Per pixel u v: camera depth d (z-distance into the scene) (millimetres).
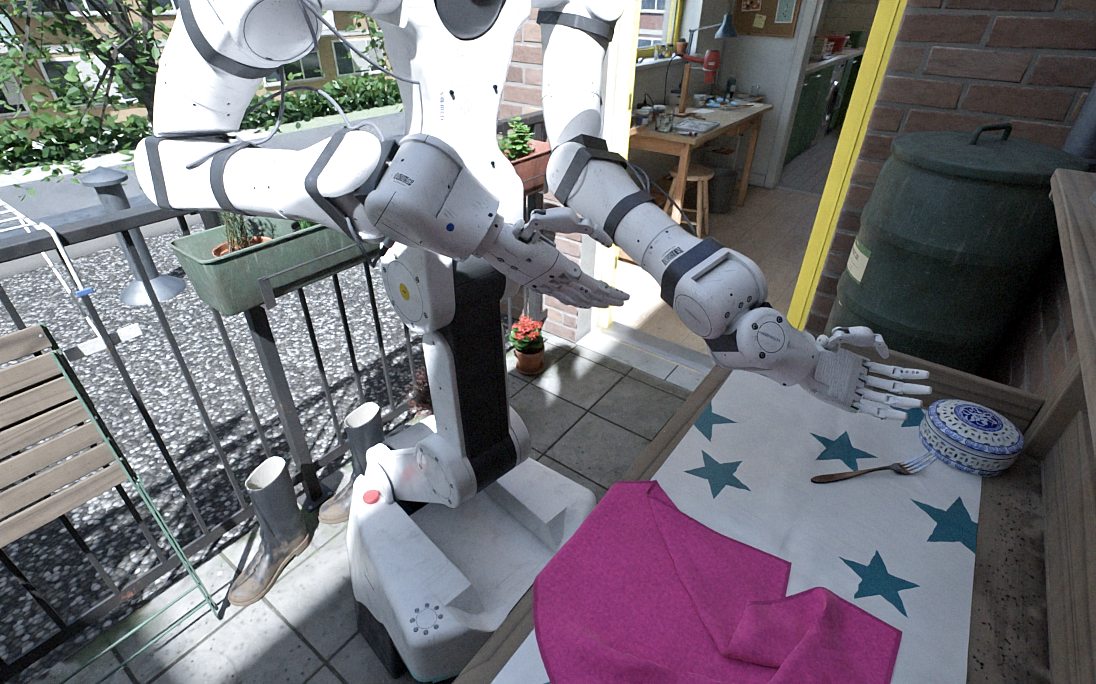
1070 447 726
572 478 1914
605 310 2708
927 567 650
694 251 709
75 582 1559
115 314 2808
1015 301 1249
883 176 1298
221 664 1376
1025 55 1303
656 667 531
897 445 824
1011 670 553
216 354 2522
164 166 657
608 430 2127
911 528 697
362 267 3319
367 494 1339
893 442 829
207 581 1566
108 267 3264
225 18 533
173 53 588
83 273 3193
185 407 2206
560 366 2480
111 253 3432
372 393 2300
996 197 1109
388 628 1202
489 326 976
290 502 1549
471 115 750
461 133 753
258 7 526
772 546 669
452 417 1024
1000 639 580
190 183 651
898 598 614
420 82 700
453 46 679
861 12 6486
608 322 2740
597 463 1978
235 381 2354
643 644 567
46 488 1108
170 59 594
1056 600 601
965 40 1355
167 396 2262
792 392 929
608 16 794
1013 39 1303
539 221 557
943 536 687
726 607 598
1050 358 1095
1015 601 616
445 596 1138
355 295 3020
